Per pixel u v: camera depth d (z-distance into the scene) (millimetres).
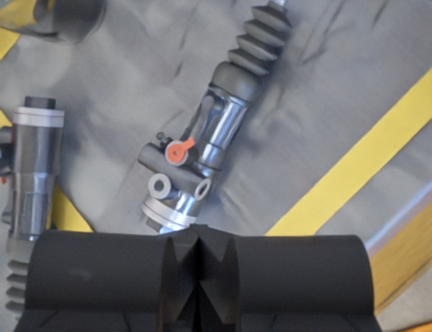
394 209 310
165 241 115
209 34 349
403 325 1187
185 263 141
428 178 305
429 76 305
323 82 325
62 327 105
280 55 334
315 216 323
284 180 331
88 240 115
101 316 109
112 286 111
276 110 334
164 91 358
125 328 105
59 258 112
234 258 116
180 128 353
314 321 108
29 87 391
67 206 376
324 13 327
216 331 156
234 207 340
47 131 357
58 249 114
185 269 142
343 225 319
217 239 159
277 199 332
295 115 330
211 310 161
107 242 115
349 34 321
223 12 347
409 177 308
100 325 106
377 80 315
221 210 342
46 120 357
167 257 117
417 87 307
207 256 149
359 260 113
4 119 396
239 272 111
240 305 110
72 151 378
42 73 388
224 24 346
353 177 317
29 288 110
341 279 111
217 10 348
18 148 357
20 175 359
